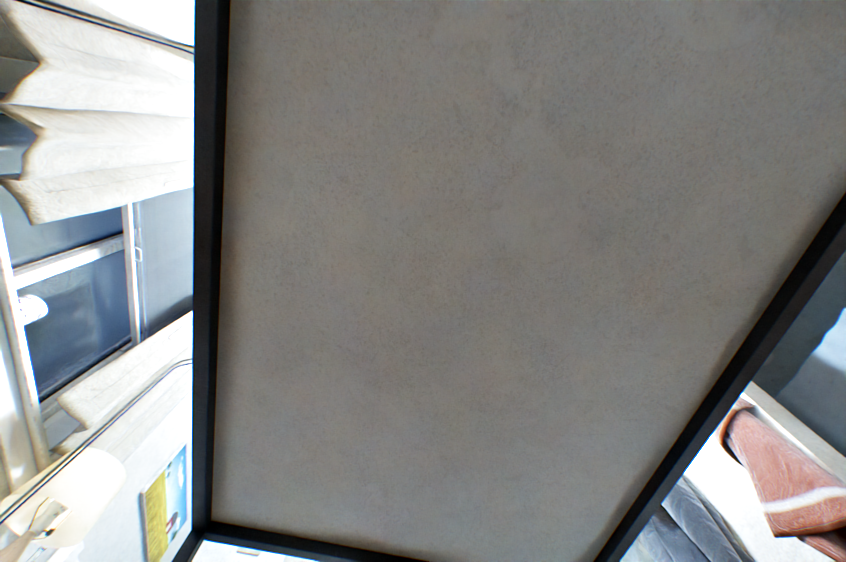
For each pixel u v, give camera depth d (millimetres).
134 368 1266
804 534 911
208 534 924
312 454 857
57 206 890
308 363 759
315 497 912
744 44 533
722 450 1297
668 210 627
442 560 998
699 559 1191
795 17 520
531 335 725
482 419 808
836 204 618
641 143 587
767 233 639
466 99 567
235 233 655
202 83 536
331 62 551
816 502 919
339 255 668
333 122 582
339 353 748
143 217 1367
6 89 799
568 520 929
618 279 676
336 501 916
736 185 609
